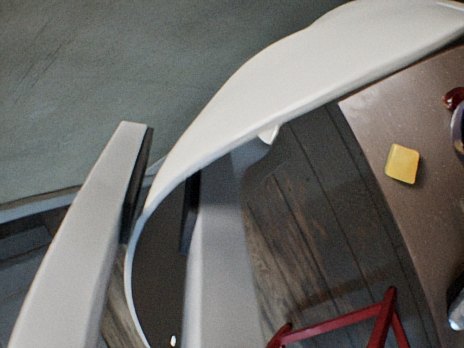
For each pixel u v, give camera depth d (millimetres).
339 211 1210
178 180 66
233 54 738
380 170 413
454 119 269
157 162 1309
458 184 372
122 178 74
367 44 56
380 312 1020
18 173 749
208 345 51
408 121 381
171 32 543
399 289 1176
